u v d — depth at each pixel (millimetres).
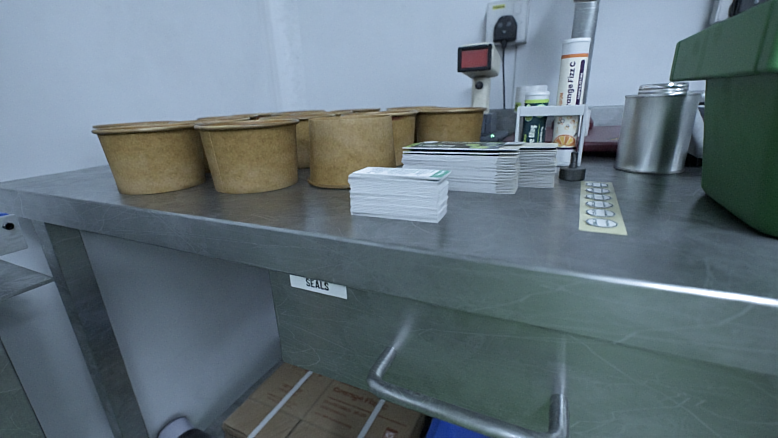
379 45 952
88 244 690
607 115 726
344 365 333
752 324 163
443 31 872
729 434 206
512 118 805
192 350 924
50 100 617
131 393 675
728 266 188
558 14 762
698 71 261
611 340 193
